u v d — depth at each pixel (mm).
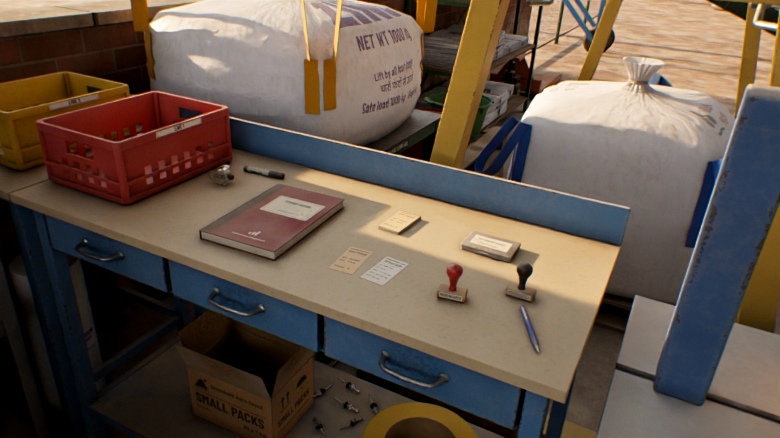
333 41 2007
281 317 1278
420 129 2596
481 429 1853
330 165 1765
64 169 1572
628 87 2658
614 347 2581
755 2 1296
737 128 929
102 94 1823
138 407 1864
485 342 1083
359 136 2239
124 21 2304
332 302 1172
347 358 1231
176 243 1350
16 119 1609
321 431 1813
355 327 1186
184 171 1652
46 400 2108
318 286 1221
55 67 2119
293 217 1444
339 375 2040
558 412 1652
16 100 1888
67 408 1932
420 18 2620
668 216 2395
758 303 1517
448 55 4439
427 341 1077
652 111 2459
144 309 2656
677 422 1095
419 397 2188
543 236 1474
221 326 1881
